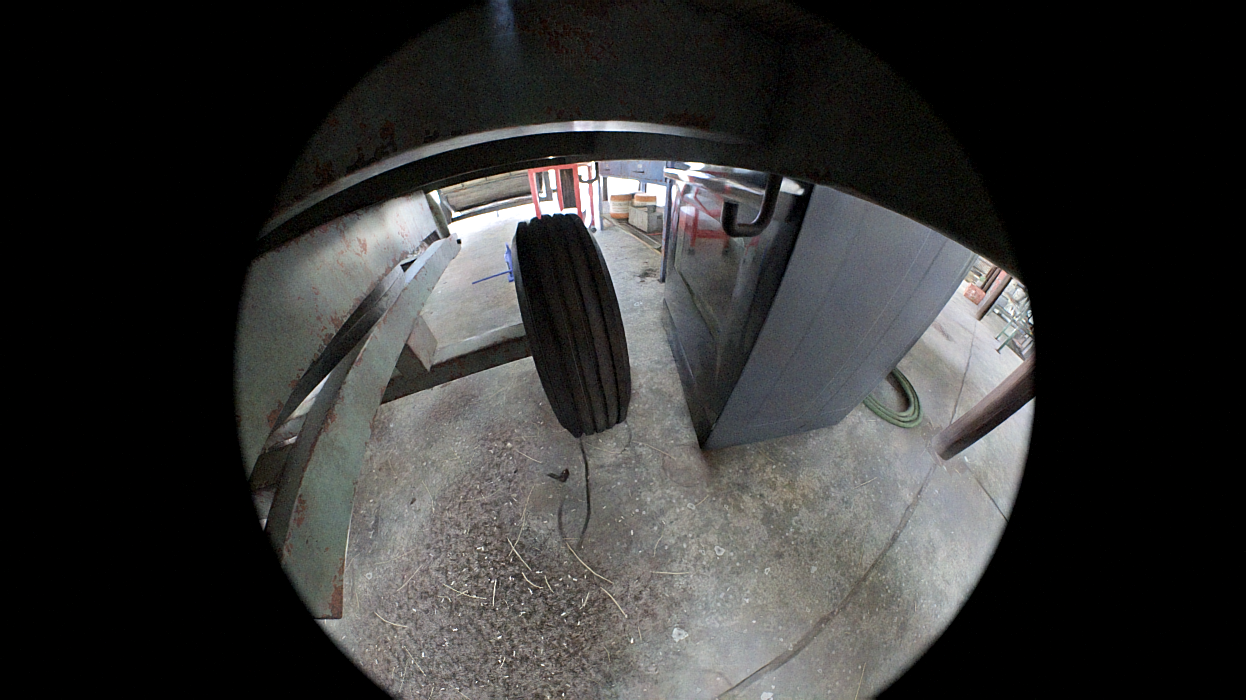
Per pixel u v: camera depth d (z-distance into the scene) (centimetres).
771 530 59.9
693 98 9.9
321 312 21.5
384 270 39.0
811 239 27.5
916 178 6.2
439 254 71.4
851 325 40.7
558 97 8.2
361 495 58.3
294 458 15.4
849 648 32.5
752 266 39.3
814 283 33.1
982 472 56.2
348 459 22.4
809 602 44.1
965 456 64.2
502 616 43.3
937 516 50.8
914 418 80.8
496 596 46.7
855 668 28.1
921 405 85.5
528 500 66.8
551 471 73.9
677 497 68.8
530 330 41.4
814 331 41.2
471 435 81.2
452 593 44.9
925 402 89.8
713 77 9.1
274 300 13.2
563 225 43.6
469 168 38.8
